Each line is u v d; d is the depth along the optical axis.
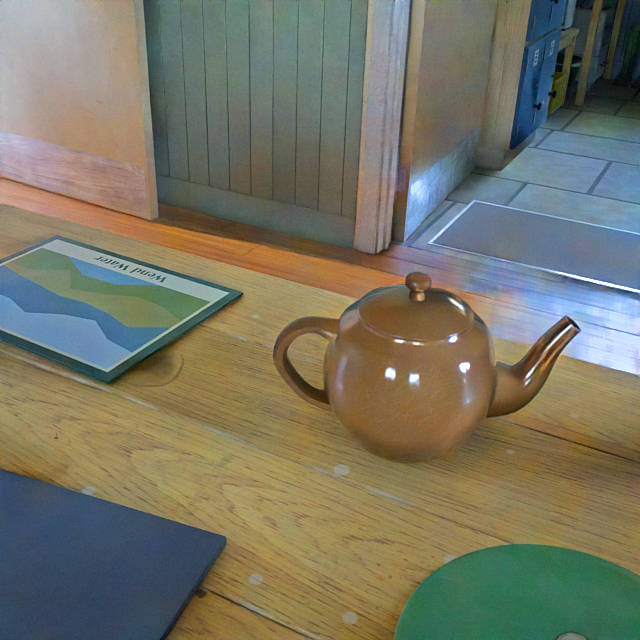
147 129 2.868
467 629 0.395
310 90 2.680
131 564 0.522
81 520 0.556
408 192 2.827
